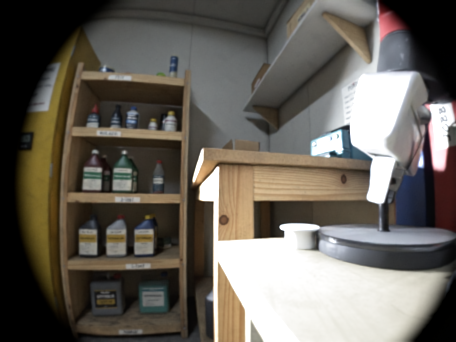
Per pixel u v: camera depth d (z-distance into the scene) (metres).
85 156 1.192
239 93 1.684
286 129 1.425
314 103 1.103
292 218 1.320
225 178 0.370
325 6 0.648
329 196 0.433
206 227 1.536
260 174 0.392
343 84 0.880
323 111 1.027
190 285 1.473
